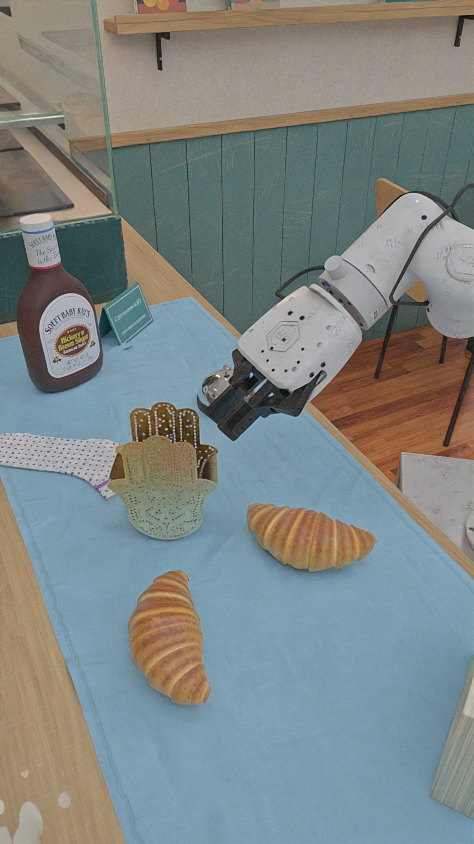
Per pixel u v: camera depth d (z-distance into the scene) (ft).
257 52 6.564
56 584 2.222
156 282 4.080
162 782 1.715
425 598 2.188
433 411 8.168
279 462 2.731
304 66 6.866
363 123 7.510
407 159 8.067
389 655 2.017
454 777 1.586
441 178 8.477
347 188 7.896
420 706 1.887
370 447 7.600
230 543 2.374
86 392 3.114
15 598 2.178
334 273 2.145
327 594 2.198
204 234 7.355
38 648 2.030
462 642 2.055
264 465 2.715
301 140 7.269
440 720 1.853
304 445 2.821
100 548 2.349
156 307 3.812
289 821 1.643
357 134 7.553
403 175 8.172
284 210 7.661
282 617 2.124
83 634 2.068
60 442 2.796
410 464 3.546
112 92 6.151
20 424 2.922
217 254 7.572
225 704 1.887
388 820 1.646
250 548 2.356
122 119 6.324
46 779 1.721
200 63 6.371
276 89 6.863
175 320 3.690
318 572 2.272
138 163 6.583
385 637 2.068
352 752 1.781
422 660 2.004
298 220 7.825
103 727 1.830
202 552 2.340
